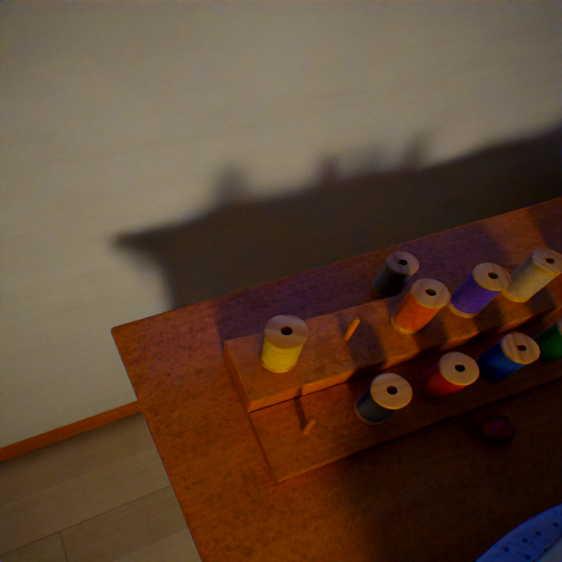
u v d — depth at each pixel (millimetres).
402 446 347
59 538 894
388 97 503
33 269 509
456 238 481
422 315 329
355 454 340
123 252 547
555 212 522
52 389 787
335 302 417
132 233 524
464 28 461
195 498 311
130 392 948
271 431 327
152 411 341
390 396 300
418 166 649
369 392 308
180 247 585
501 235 491
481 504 329
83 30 320
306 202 613
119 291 614
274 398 325
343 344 346
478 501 330
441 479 336
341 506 318
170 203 507
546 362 382
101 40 330
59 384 782
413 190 702
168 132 424
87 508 929
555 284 459
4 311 552
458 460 346
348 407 344
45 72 334
